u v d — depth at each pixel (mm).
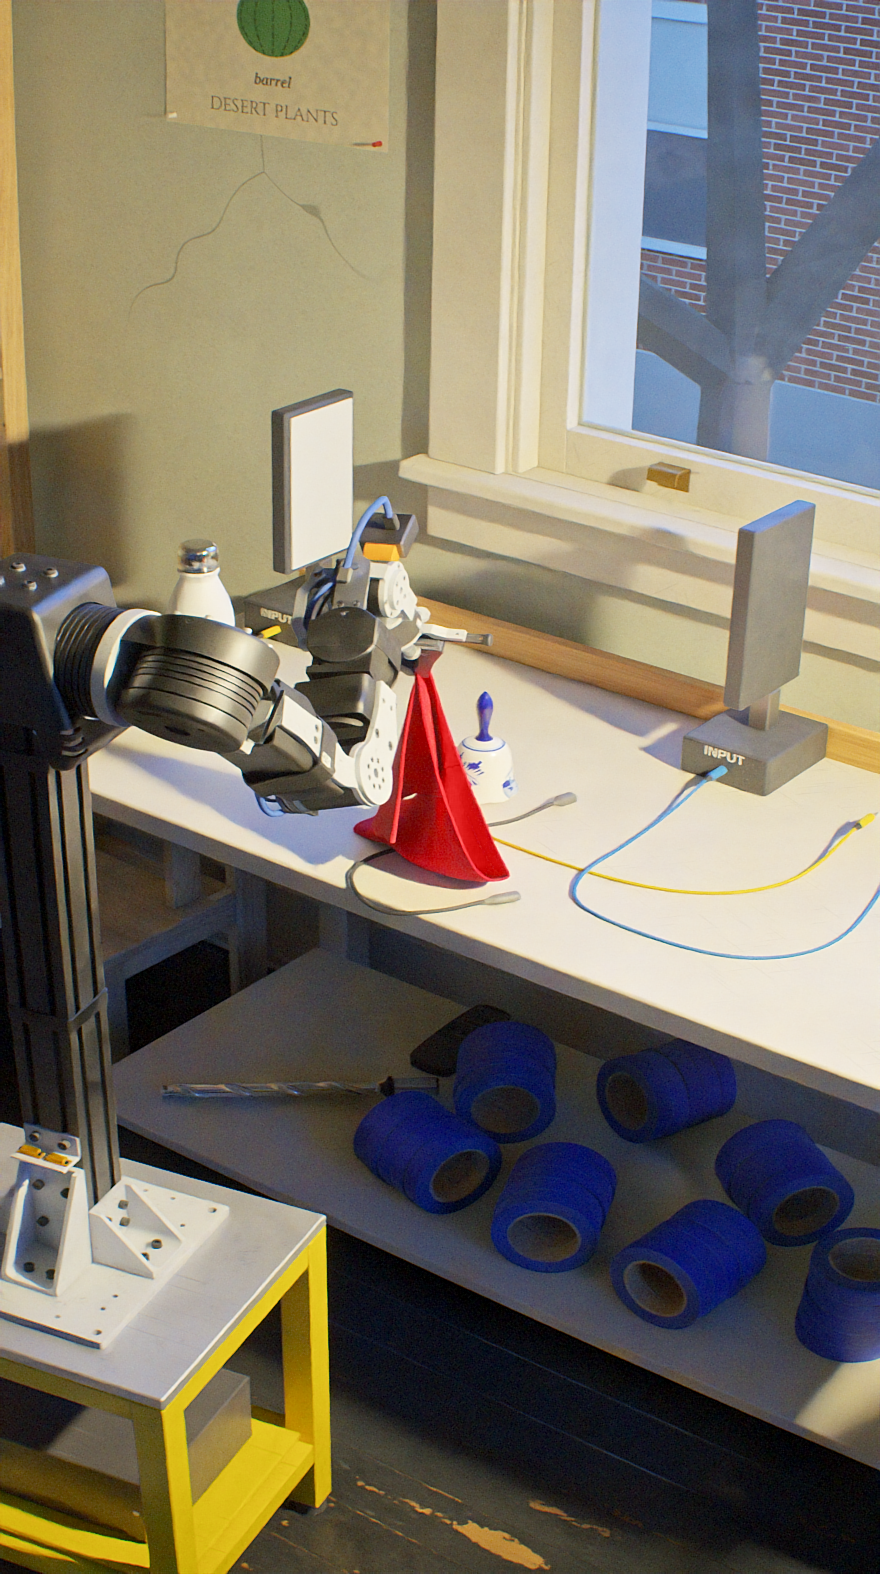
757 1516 2487
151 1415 2039
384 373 2942
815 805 2531
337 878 2371
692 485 2789
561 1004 3206
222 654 1785
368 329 2926
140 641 1801
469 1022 3109
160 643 1793
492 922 2298
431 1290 2849
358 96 2773
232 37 2848
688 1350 2541
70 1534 2258
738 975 2215
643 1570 2411
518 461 2880
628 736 2676
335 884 2364
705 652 2827
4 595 1819
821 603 2675
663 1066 2858
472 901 2334
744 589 2448
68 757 1849
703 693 2702
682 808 2520
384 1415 2638
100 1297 2135
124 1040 3259
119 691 1827
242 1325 2153
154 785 2547
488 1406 2655
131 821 2518
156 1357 2074
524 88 2633
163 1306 2141
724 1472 2553
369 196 2833
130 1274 2168
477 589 3003
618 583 2841
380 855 2411
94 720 1864
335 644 2037
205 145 2954
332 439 2815
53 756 1855
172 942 3264
